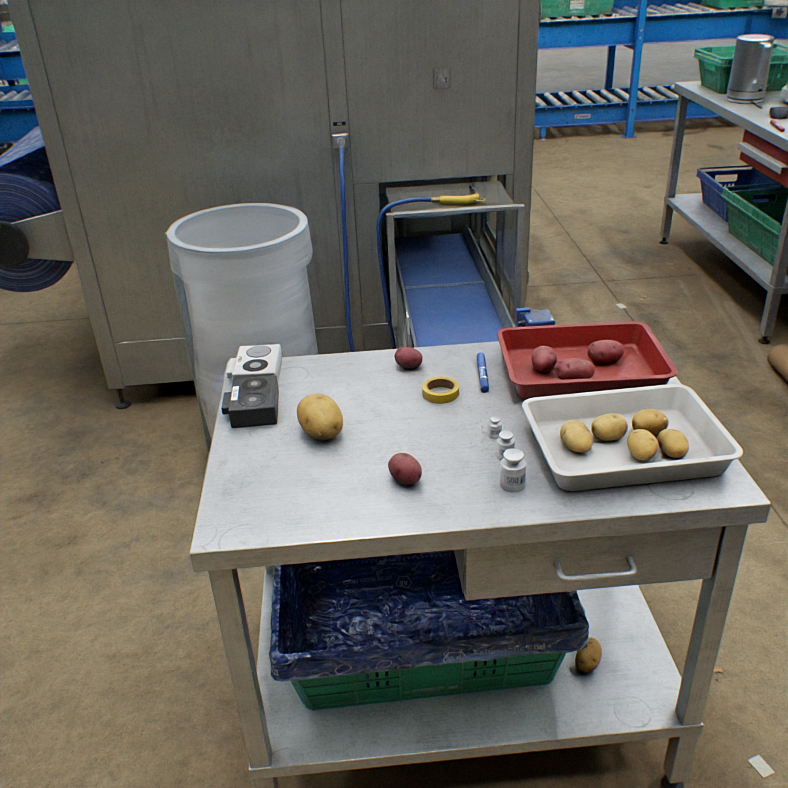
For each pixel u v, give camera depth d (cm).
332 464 140.0
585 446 136.7
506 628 178.3
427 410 153.5
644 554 133.0
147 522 250.1
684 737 159.1
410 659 152.1
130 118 254.2
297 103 256.0
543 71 849.5
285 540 123.8
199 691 195.4
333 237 279.6
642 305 365.6
